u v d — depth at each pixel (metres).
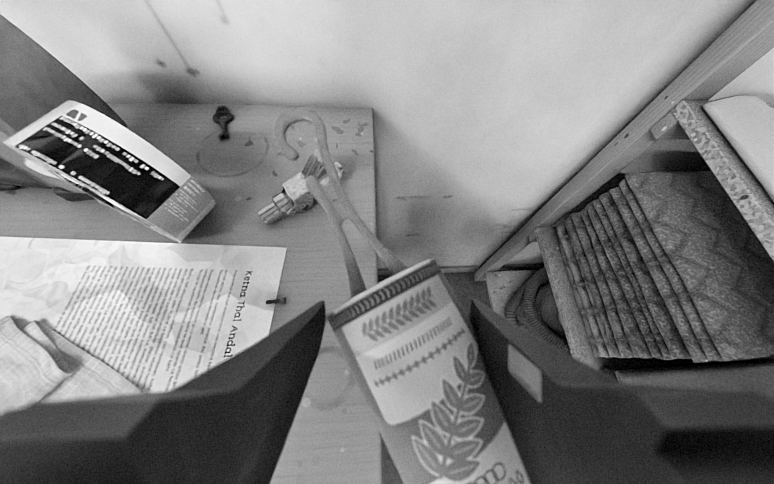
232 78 0.365
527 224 0.762
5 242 0.272
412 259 1.043
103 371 0.231
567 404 0.064
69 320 0.247
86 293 0.257
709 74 0.344
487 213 0.748
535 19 0.323
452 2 0.303
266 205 0.313
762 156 0.311
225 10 0.297
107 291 0.259
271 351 0.082
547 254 0.684
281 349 0.084
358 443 0.224
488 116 0.448
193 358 0.241
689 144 0.541
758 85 0.425
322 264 0.287
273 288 0.272
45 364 0.224
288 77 0.368
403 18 0.314
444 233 0.848
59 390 0.223
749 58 0.327
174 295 0.262
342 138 0.364
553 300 1.030
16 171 0.281
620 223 0.514
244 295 0.267
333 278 0.282
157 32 0.312
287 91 0.387
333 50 0.341
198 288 0.267
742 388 0.520
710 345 0.381
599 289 0.556
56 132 0.186
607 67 0.383
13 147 0.187
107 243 0.279
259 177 0.328
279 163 0.339
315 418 0.229
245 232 0.296
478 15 0.316
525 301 0.962
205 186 0.317
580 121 0.470
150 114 0.358
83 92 0.276
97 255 0.273
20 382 0.218
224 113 0.362
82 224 0.287
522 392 0.082
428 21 0.318
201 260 0.279
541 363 0.075
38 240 0.275
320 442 0.223
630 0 0.311
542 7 0.312
